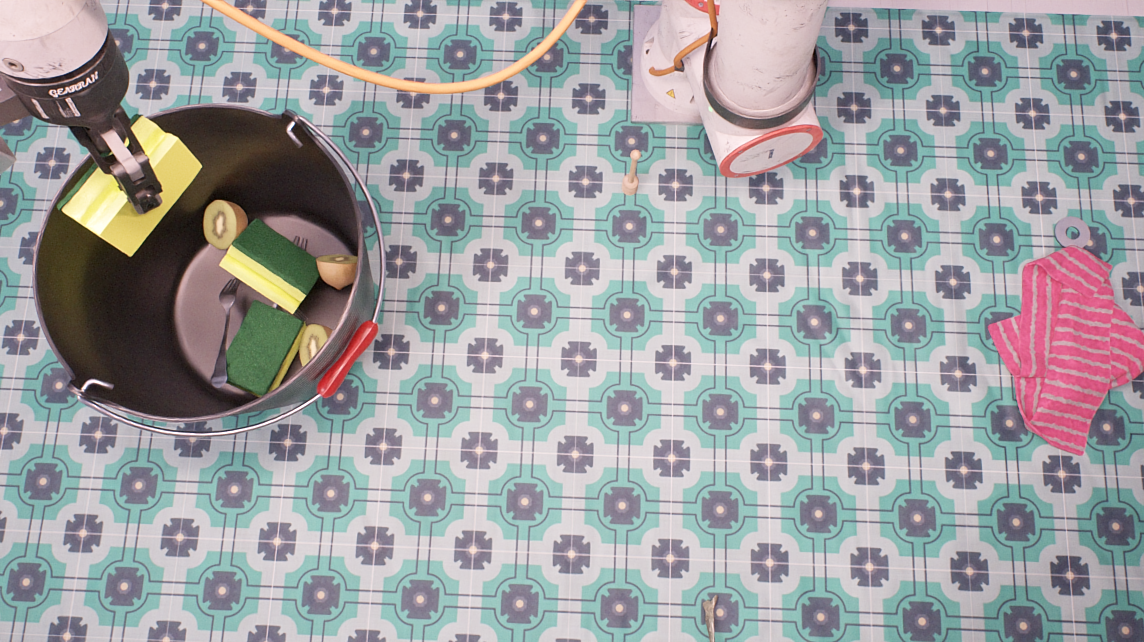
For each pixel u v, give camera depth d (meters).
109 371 0.912
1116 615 1.008
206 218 1.063
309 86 1.162
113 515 1.043
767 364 1.075
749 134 0.912
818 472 1.046
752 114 0.881
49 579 1.028
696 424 1.060
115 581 1.027
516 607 1.016
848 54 1.165
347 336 0.932
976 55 1.163
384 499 1.044
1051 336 1.072
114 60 0.598
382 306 1.096
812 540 1.029
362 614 1.016
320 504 1.044
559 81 1.160
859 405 1.063
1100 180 1.123
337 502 1.044
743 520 1.035
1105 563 1.020
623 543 1.031
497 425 1.062
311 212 1.106
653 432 1.059
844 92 1.153
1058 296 1.086
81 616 1.019
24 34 0.525
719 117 0.909
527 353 1.081
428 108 1.154
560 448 1.055
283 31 1.180
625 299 1.095
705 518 1.036
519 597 1.018
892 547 1.027
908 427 1.057
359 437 1.061
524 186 1.129
